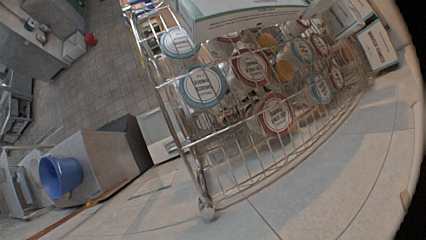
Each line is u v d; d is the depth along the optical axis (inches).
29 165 26.60
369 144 4.23
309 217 4.20
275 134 13.50
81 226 11.74
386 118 3.49
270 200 7.60
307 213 4.54
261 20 9.11
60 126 81.95
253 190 10.03
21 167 23.70
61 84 86.07
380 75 8.36
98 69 86.28
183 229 8.46
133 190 26.31
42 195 25.48
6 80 45.80
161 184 23.74
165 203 14.68
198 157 27.31
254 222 6.36
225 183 14.04
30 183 25.87
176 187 19.33
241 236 5.70
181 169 30.50
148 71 9.63
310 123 17.03
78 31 78.06
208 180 17.17
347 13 5.82
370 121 5.59
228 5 7.13
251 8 7.29
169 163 47.68
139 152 51.24
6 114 51.86
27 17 29.12
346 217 2.38
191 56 14.93
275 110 13.87
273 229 5.02
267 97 13.93
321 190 5.24
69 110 83.38
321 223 3.31
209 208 7.81
